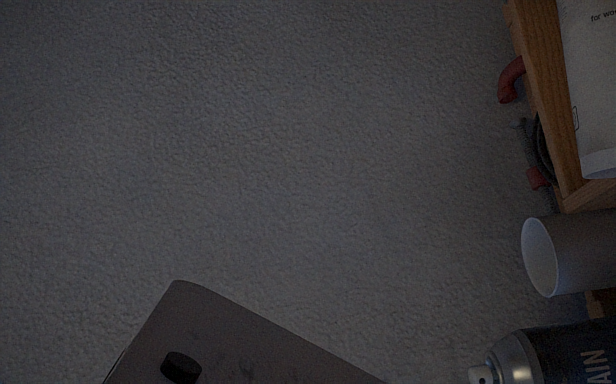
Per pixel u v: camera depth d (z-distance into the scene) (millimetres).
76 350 612
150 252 639
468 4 720
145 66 707
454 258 626
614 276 490
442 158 661
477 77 690
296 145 671
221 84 696
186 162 668
